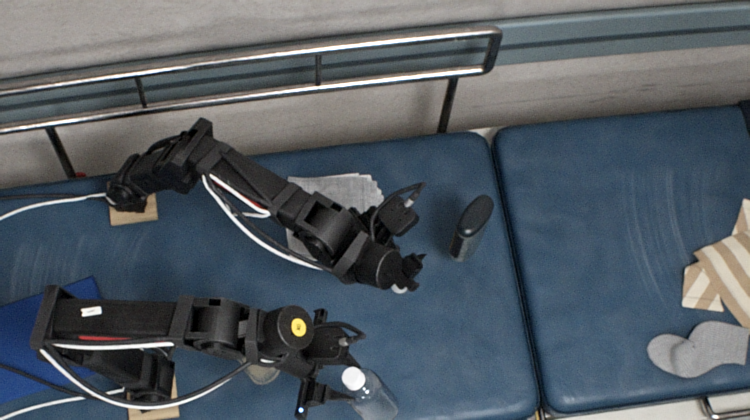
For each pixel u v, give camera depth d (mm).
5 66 1962
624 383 1962
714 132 2094
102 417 1954
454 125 2426
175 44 1975
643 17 2027
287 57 1859
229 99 1977
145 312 1523
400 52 2060
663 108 2456
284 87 1979
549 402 1967
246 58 1852
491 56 1936
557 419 2025
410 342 1984
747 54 2248
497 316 1998
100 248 2040
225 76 2064
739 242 2016
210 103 1977
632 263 2021
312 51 1855
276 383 1967
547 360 1975
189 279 2021
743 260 2002
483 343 1982
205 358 1981
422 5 1953
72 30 1885
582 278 2014
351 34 2012
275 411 1953
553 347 1982
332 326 1549
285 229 2046
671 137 2093
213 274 2023
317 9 1926
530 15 2023
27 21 1839
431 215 2050
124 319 1524
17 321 2001
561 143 2089
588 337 1983
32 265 2033
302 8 1918
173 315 1517
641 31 2077
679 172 2071
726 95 2424
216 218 2053
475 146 2089
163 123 2252
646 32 2082
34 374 1972
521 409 1952
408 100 2291
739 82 2368
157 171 1748
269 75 2081
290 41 2009
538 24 2018
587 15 2018
